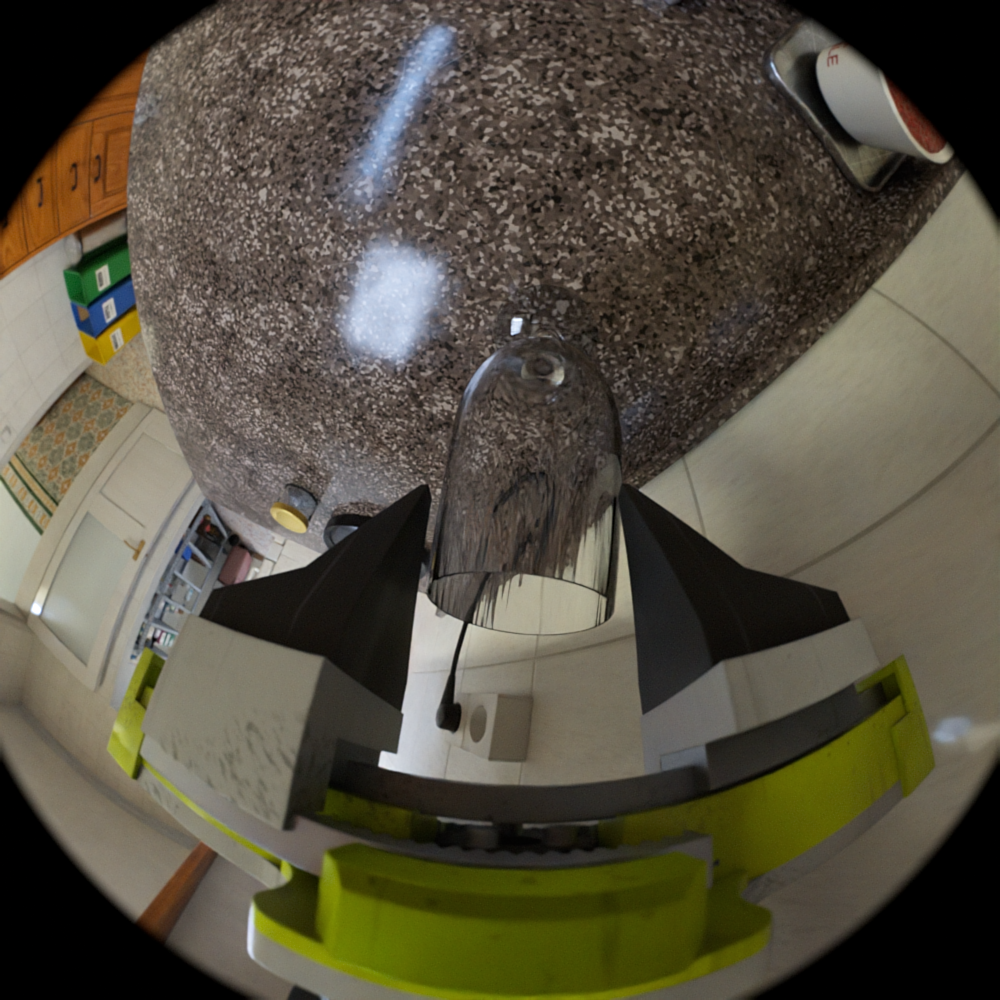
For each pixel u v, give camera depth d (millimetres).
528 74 70
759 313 154
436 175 125
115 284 611
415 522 83
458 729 289
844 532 94
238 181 105
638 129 87
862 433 93
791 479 133
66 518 821
